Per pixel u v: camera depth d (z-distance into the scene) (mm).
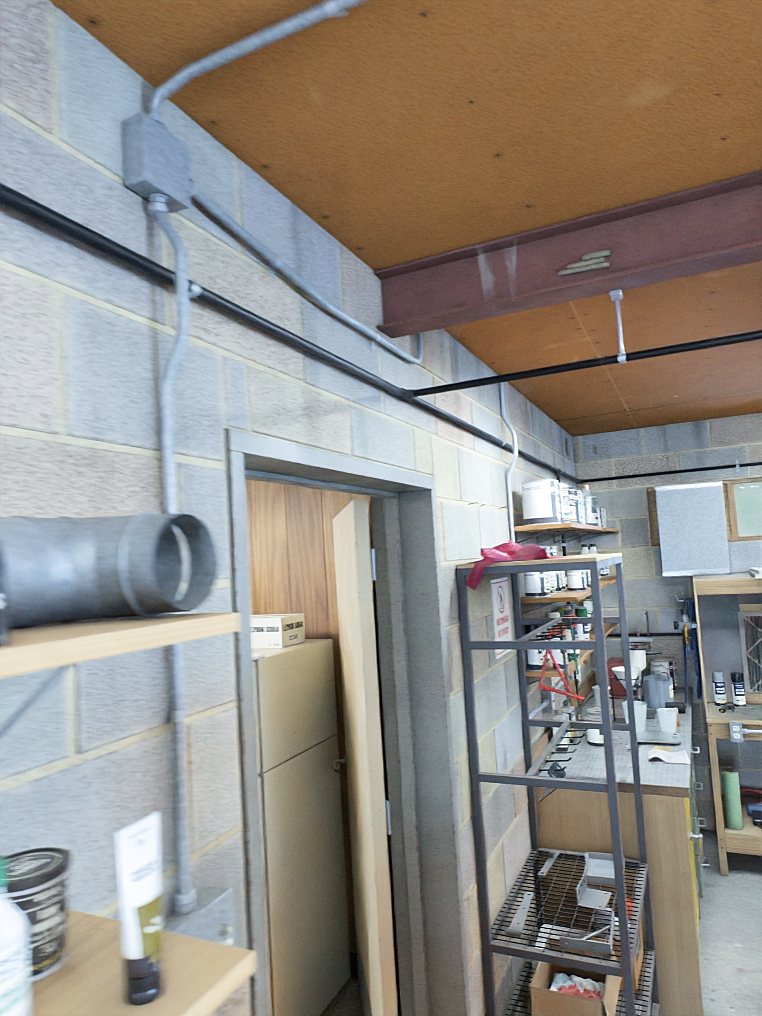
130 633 555
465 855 2087
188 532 715
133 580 635
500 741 2531
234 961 647
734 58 1100
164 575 737
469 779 2179
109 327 958
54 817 814
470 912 2084
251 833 1141
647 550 4529
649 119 1245
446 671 2055
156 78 1066
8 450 800
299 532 3231
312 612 3184
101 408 933
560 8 977
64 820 826
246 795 1137
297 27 944
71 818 835
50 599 625
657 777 2730
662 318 2357
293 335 1353
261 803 2485
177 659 986
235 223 1210
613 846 1991
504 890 2417
